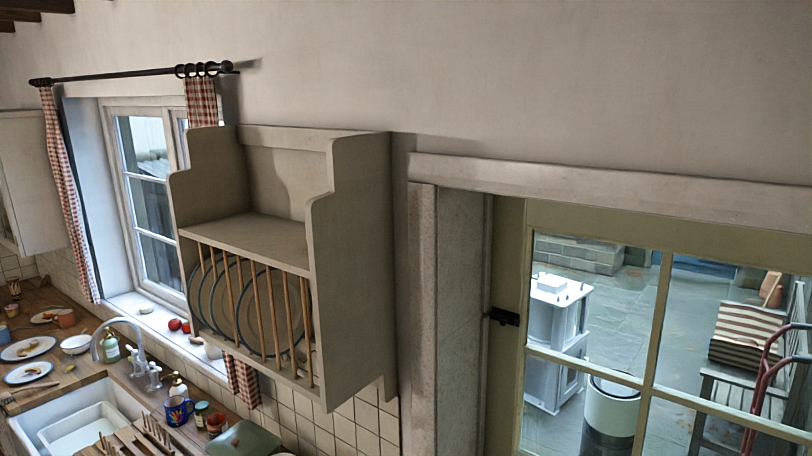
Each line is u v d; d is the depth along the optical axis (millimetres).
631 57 784
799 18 643
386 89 1115
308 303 1384
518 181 940
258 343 1307
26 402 2104
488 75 949
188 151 1358
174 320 2379
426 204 1101
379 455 1458
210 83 1428
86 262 2573
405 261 1209
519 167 932
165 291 2652
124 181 2641
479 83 965
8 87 2967
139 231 2679
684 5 721
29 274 3522
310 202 976
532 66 890
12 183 2389
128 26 1809
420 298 1178
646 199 802
